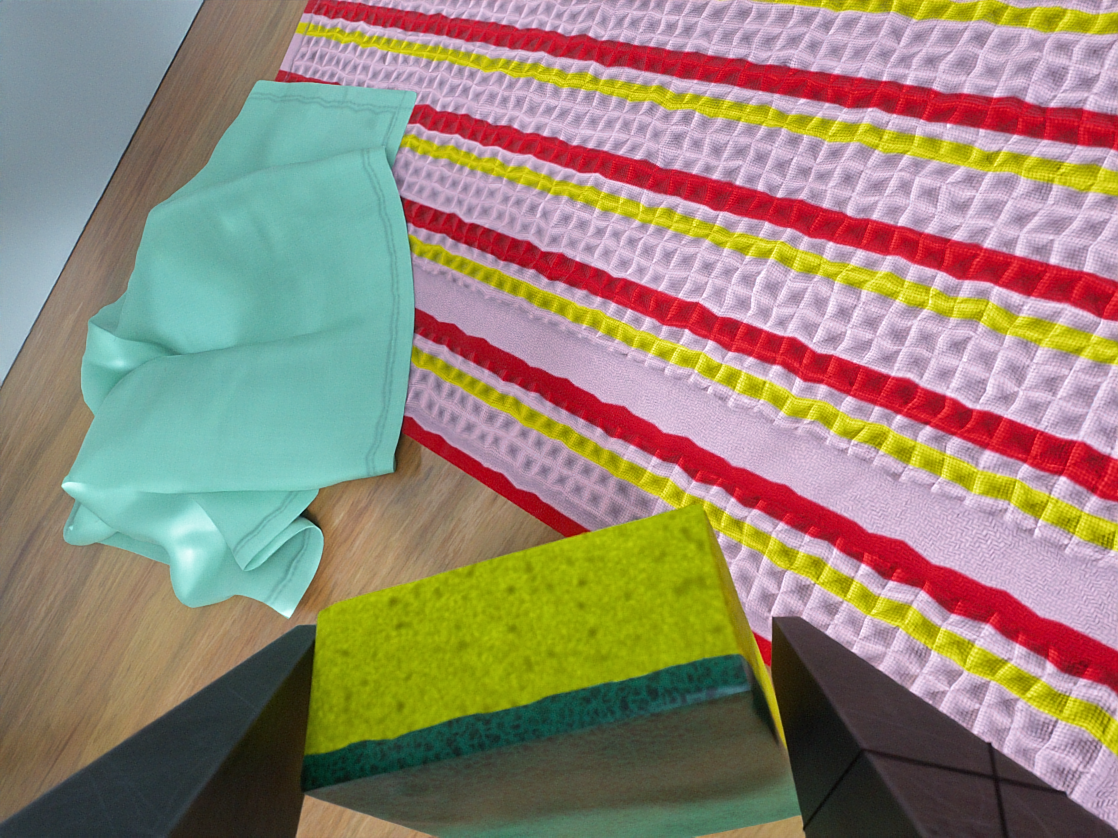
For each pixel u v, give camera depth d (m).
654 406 0.229
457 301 0.279
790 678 0.123
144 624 0.347
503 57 0.290
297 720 0.118
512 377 0.259
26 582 0.408
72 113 0.412
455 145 0.294
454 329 0.277
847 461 0.197
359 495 0.291
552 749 0.106
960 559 0.179
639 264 0.241
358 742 0.111
